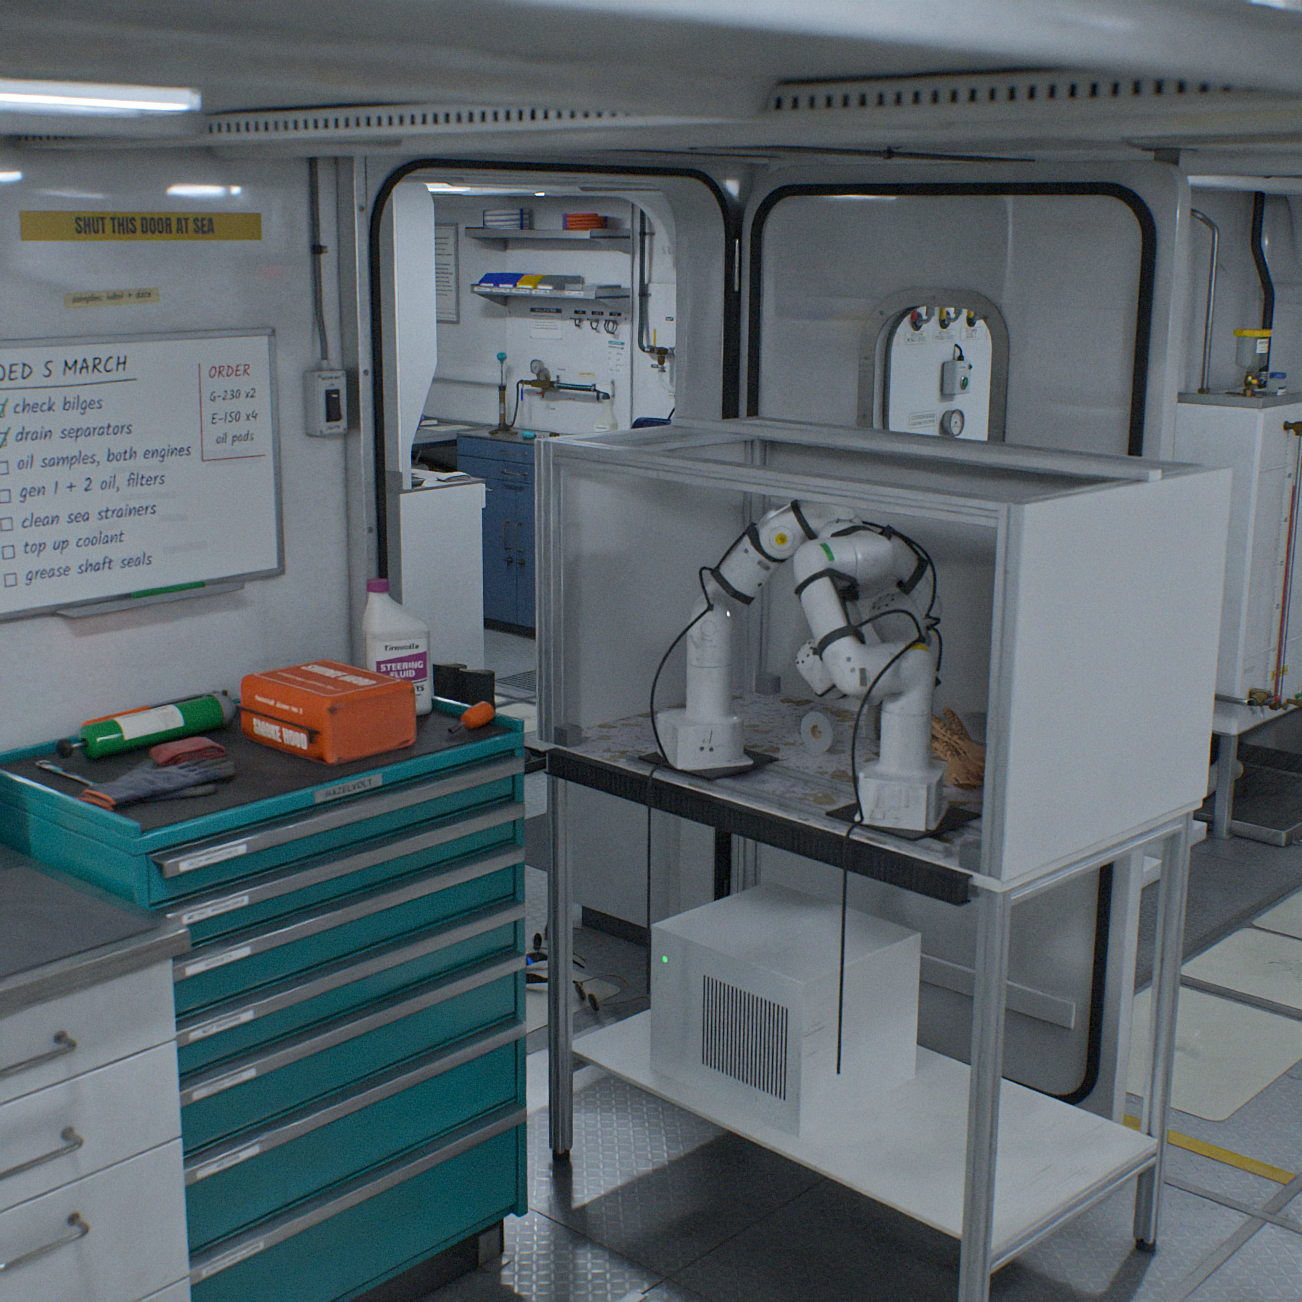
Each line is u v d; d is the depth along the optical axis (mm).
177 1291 2558
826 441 3277
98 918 2440
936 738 3363
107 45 1260
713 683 3175
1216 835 5559
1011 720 2664
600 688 3532
